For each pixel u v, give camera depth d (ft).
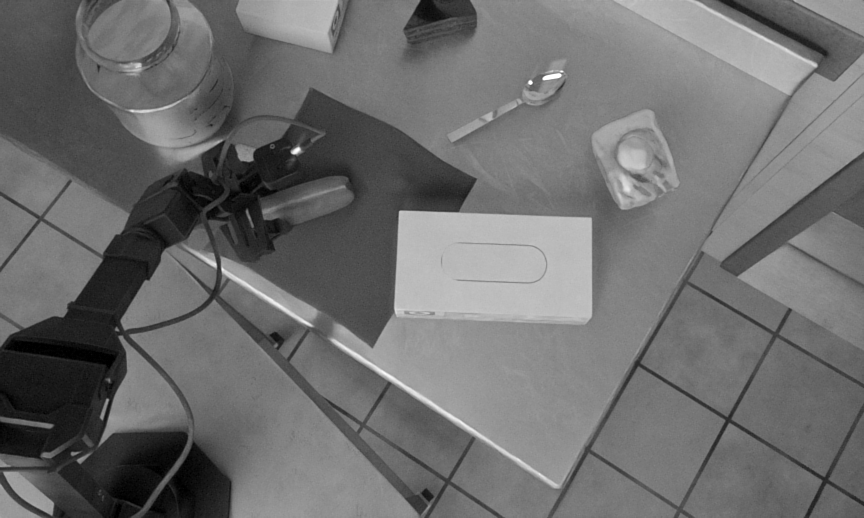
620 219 4.480
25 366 2.994
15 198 7.543
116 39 4.159
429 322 4.374
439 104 4.626
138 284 3.413
